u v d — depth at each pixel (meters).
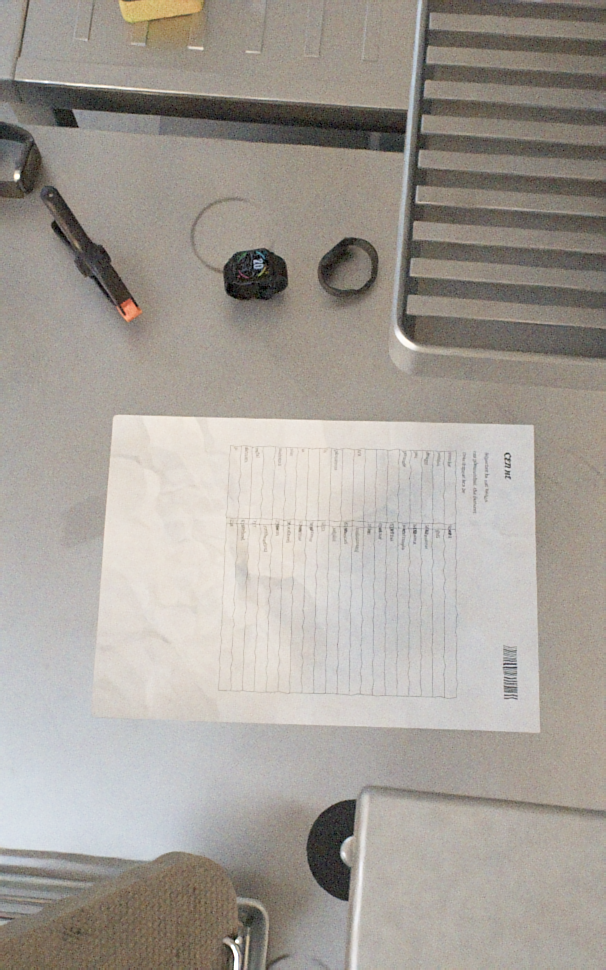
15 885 0.723
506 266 0.337
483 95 0.352
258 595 0.767
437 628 0.758
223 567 0.772
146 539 0.779
